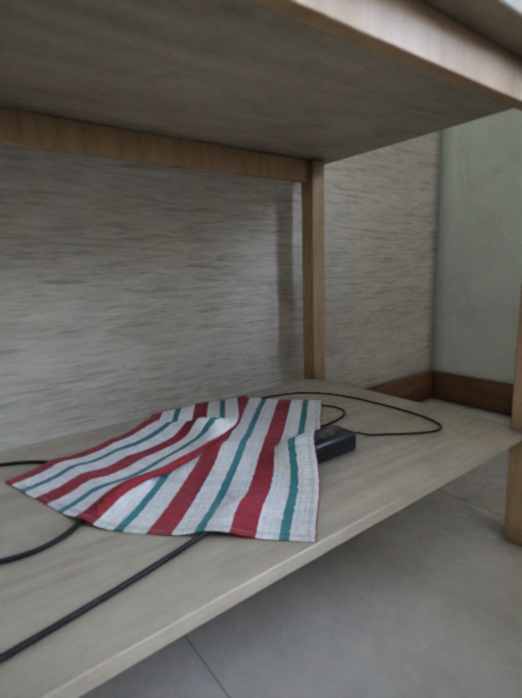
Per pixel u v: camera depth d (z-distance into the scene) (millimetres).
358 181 1231
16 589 394
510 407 1368
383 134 838
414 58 432
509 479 744
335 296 1233
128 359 891
